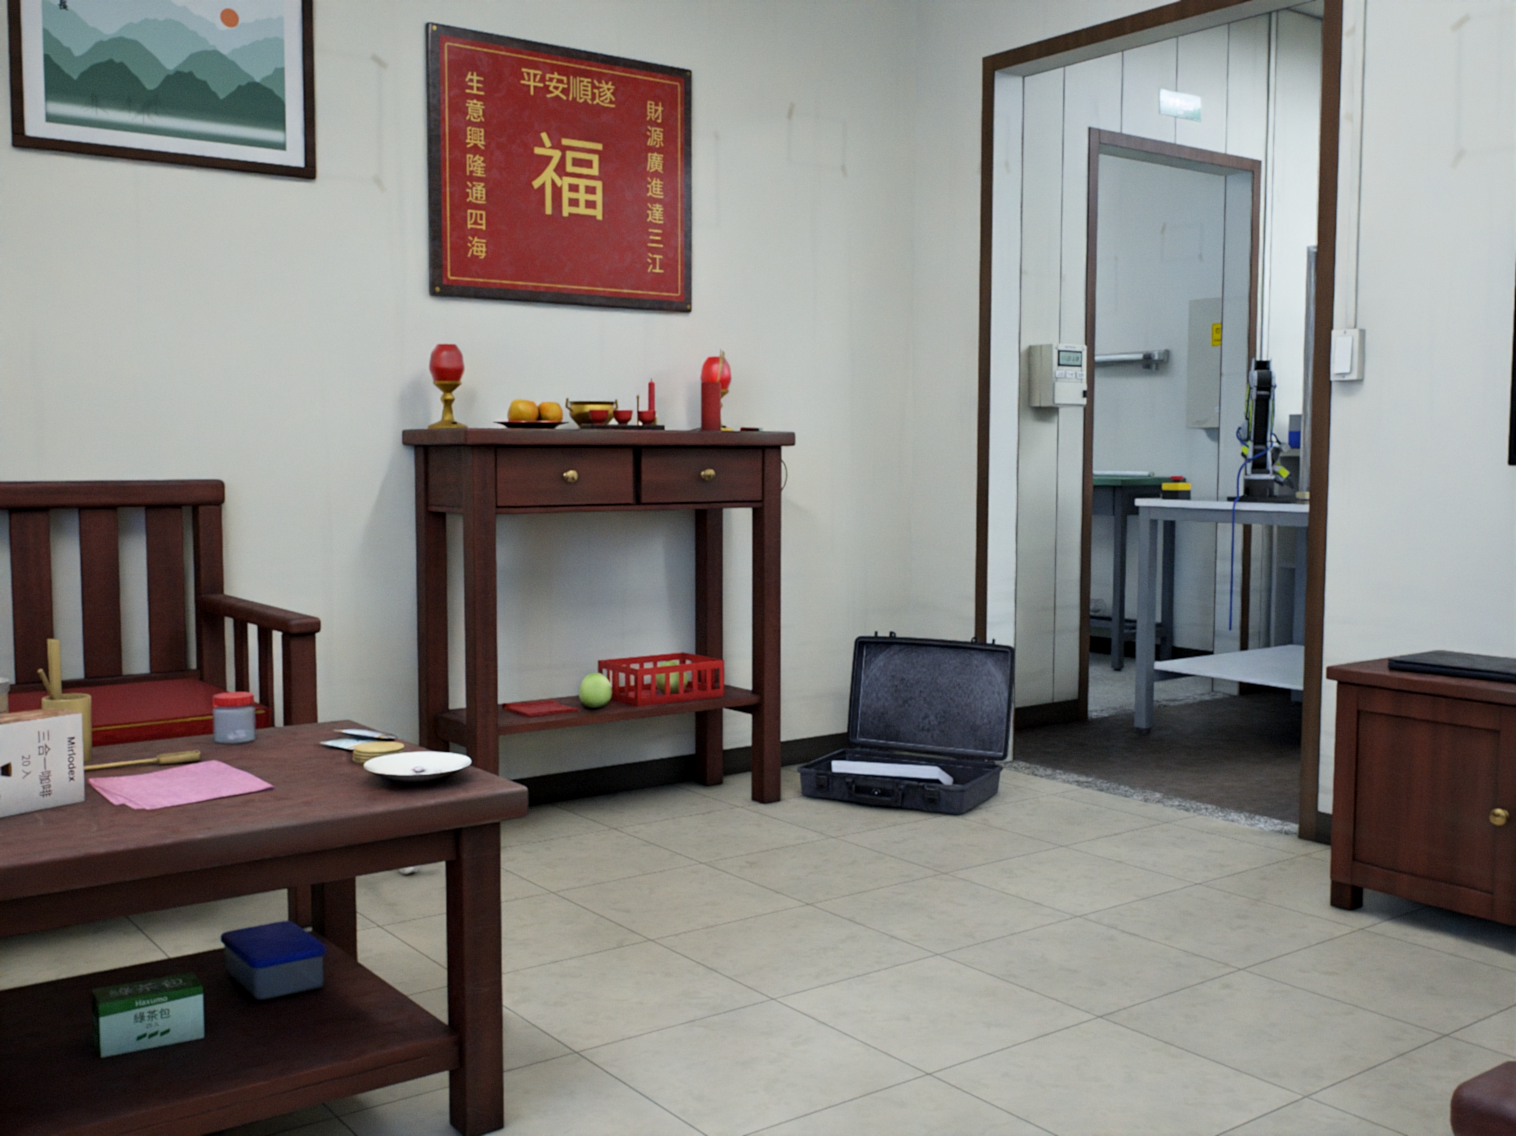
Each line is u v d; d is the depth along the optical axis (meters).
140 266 3.419
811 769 4.205
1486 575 3.369
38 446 3.317
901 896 3.284
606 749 4.248
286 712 3.031
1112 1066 2.378
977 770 4.301
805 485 4.613
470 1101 2.118
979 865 3.530
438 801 2.028
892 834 3.814
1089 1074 2.347
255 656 3.635
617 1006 2.631
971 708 4.384
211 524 3.464
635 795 4.238
